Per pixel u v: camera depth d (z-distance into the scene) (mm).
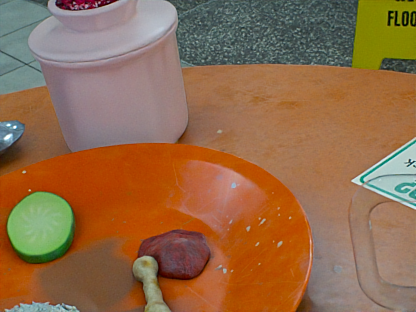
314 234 485
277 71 671
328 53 2408
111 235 506
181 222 506
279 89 644
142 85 557
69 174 548
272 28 2622
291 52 2453
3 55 2784
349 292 439
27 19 3037
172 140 594
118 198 535
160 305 422
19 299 468
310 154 559
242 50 2520
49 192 535
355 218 492
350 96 617
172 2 2952
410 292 432
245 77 671
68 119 578
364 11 2206
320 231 487
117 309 448
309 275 417
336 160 547
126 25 557
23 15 3079
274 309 404
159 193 529
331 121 591
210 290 449
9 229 514
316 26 2581
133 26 556
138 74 552
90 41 548
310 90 635
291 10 2719
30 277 484
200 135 604
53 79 563
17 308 445
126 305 449
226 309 432
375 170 530
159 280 463
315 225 492
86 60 536
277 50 2480
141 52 543
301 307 435
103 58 535
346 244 473
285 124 598
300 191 524
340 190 518
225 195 506
